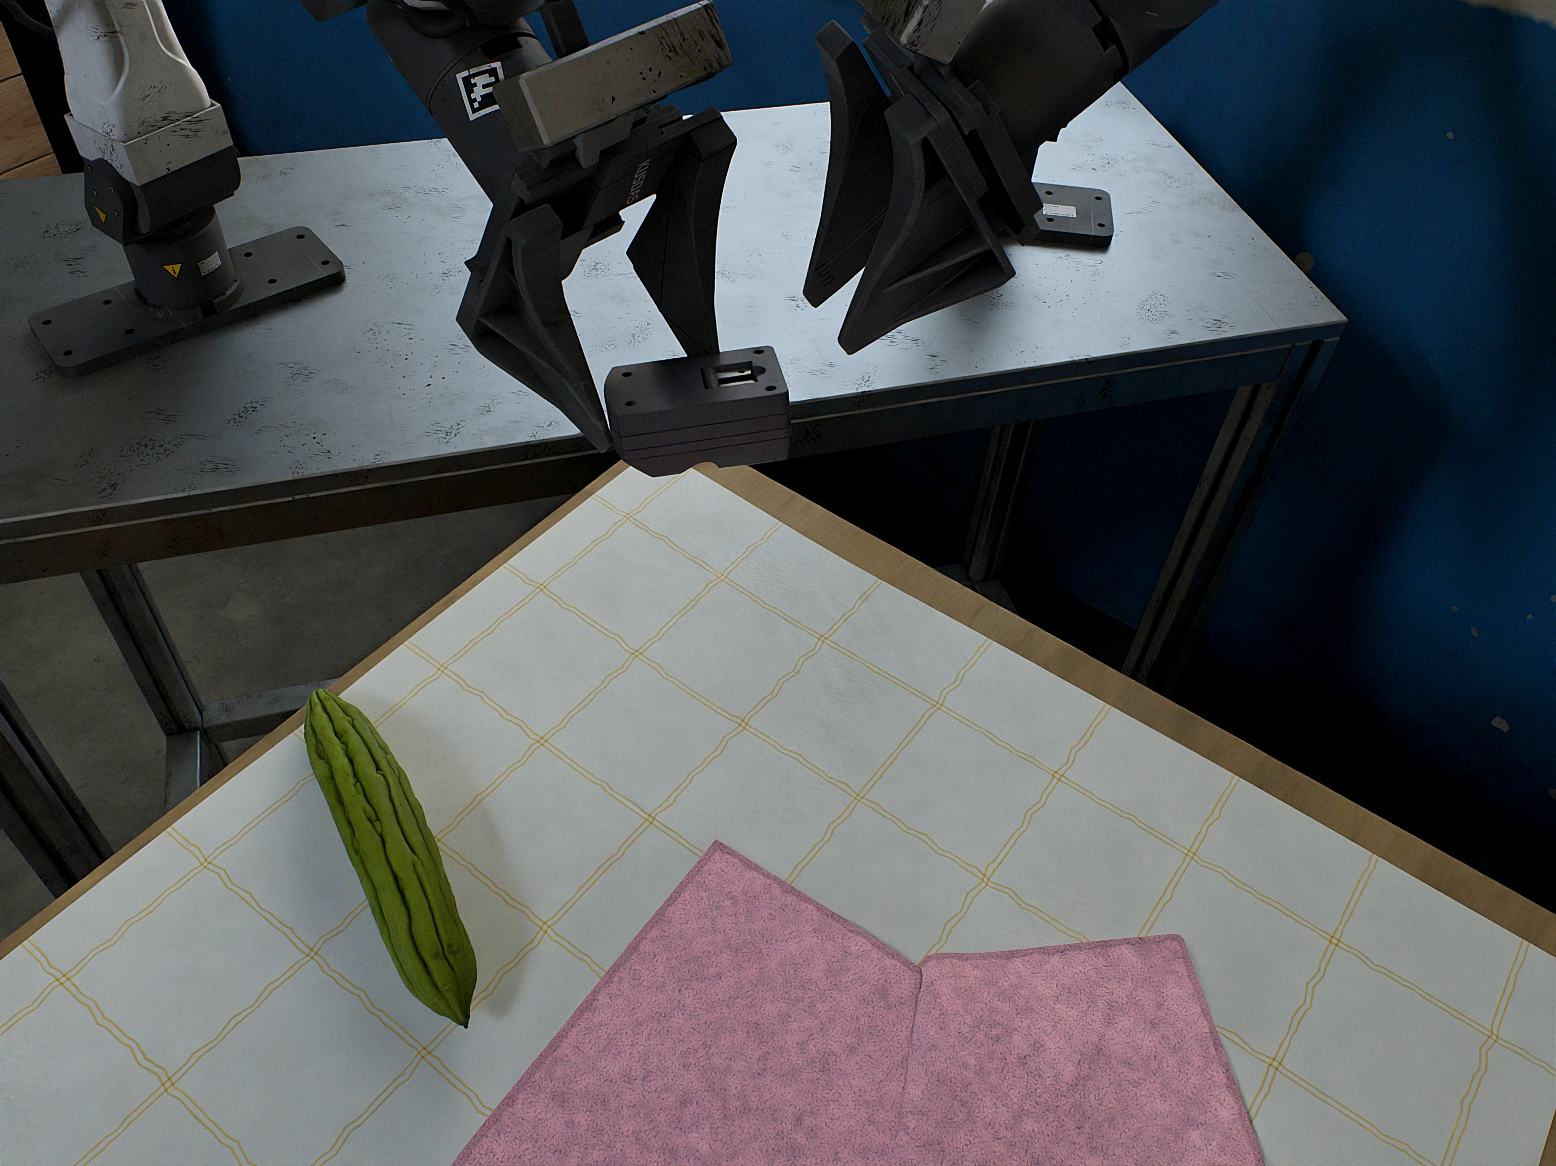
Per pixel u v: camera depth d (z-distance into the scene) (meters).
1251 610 1.639
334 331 0.871
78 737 1.581
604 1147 0.500
